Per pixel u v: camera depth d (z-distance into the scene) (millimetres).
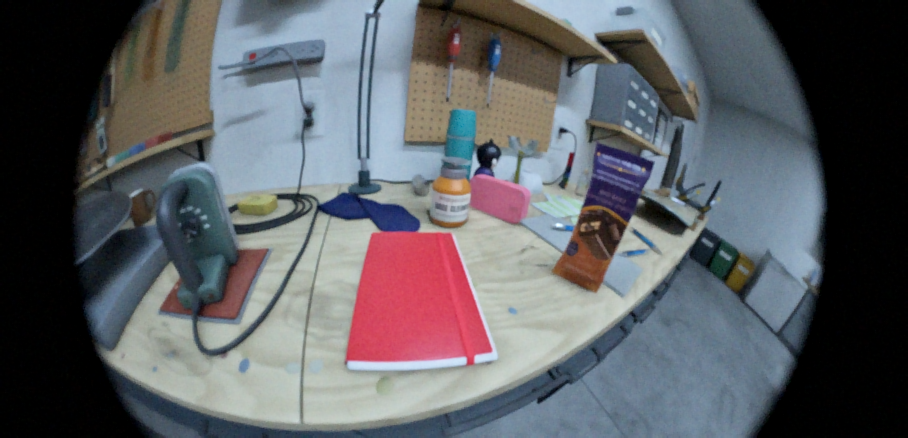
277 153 456
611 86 602
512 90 576
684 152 1441
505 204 431
